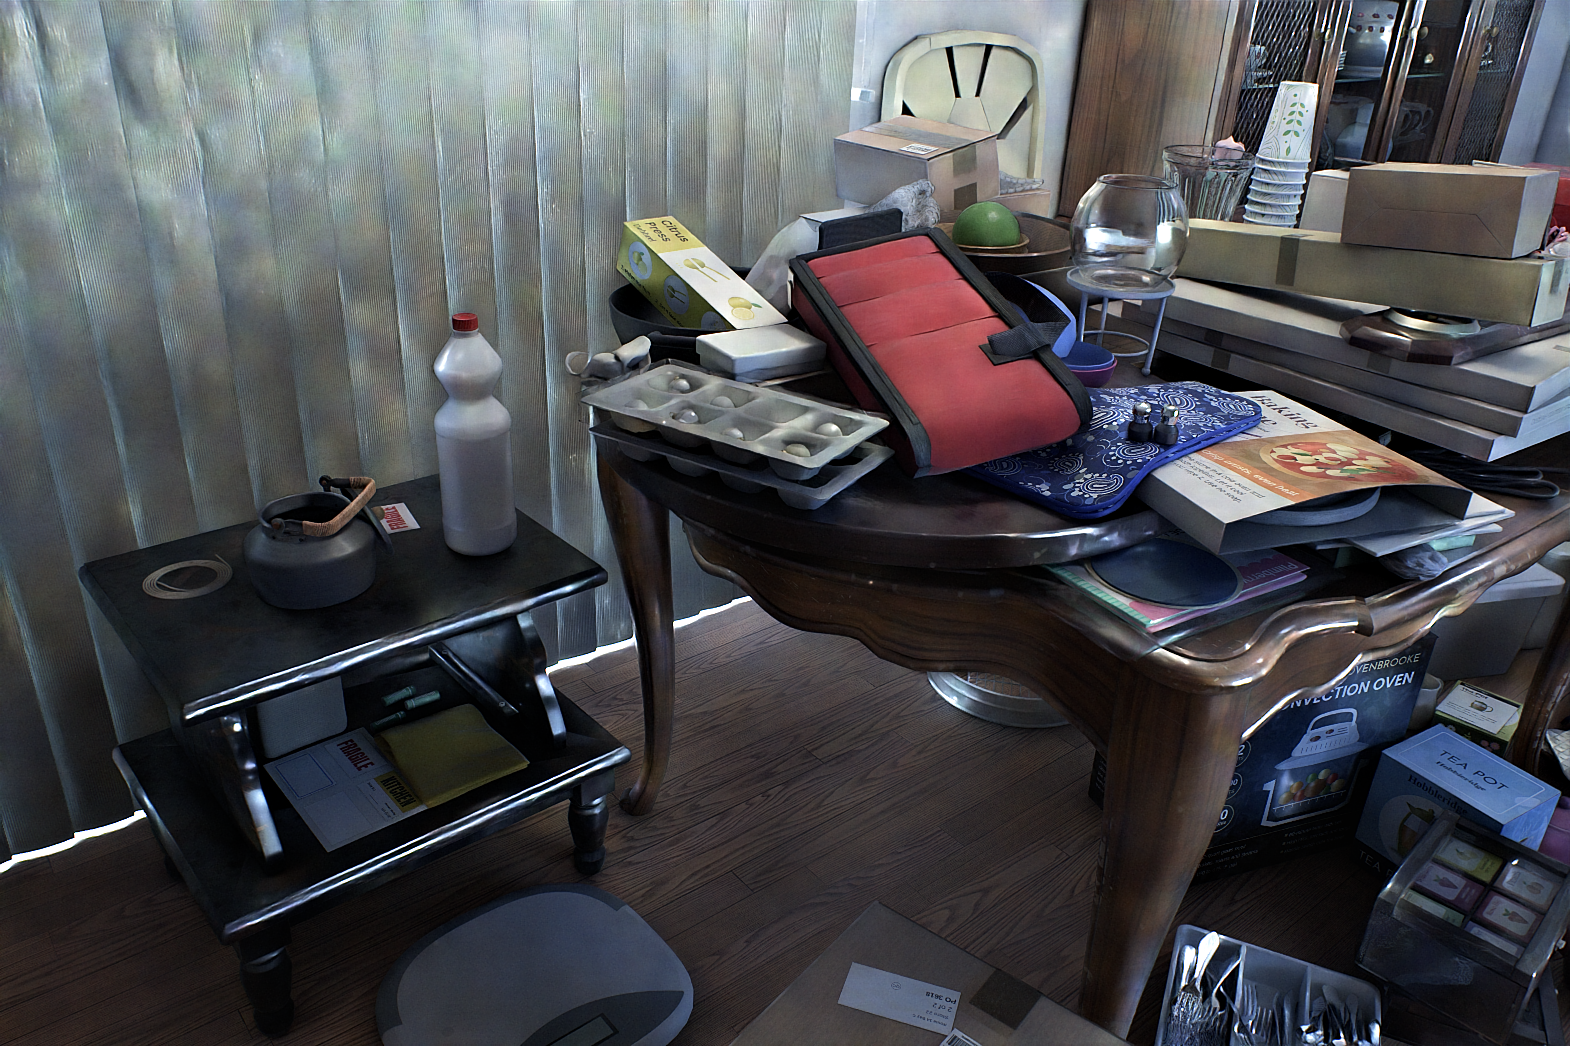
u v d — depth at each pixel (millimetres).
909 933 1172
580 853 1745
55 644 1658
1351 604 1051
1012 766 2037
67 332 1525
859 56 2308
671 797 1927
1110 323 1596
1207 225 1535
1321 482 1038
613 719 2110
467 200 1801
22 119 1414
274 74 1572
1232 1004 1522
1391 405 1307
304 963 1590
